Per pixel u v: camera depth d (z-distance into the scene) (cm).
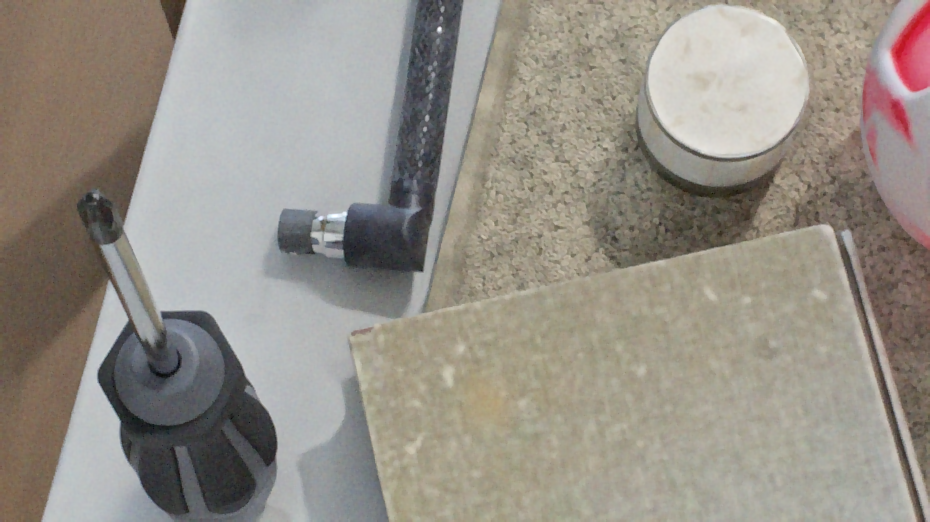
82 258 137.8
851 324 55.8
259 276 59.8
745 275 56.2
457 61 61.6
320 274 59.8
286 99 61.3
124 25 142.3
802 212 59.8
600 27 61.4
